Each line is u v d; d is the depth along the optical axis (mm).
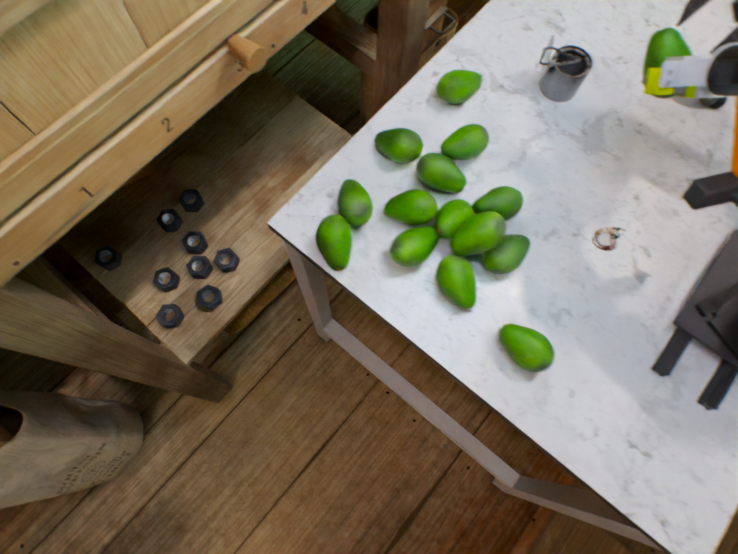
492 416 1575
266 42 637
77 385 1579
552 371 723
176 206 1327
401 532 1465
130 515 1461
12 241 523
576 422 700
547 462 1534
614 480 676
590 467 681
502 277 769
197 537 1447
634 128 864
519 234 760
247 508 1474
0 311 574
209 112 1426
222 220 1316
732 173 568
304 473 1509
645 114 874
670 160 845
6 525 1448
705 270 780
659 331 746
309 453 1528
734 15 488
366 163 830
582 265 778
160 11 498
